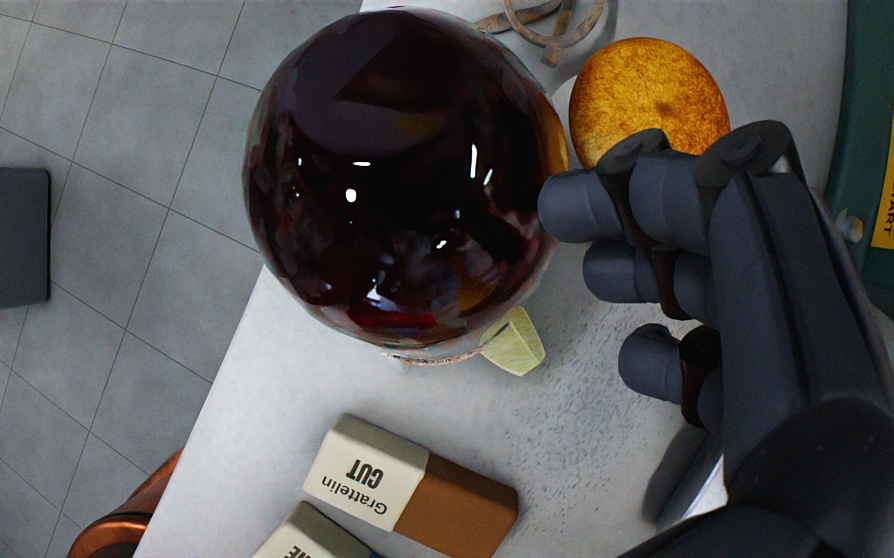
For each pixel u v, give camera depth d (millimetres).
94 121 1449
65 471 1539
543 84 191
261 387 259
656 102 108
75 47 1481
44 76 1541
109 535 828
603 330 179
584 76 125
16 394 1631
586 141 124
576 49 182
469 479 196
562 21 179
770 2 126
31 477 1616
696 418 56
